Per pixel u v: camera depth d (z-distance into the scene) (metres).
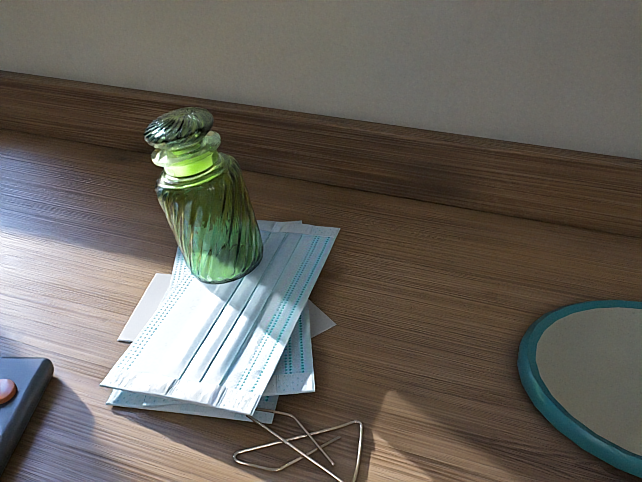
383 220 0.493
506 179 0.479
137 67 0.558
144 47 0.543
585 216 0.475
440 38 0.453
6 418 0.316
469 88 0.468
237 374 0.339
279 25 0.489
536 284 0.426
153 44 0.538
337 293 0.419
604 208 0.466
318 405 0.340
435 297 0.415
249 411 0.316
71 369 0.362
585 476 0.303
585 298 0.414
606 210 0.467
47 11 0.555
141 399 0.340
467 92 0.470
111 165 0.570
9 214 0.501
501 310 0.404
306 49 0.493
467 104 0.475
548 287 0.423
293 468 0.307
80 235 0.476
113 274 0.436
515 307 0.406
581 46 0.425
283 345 0.354
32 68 0.600
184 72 0.544
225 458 0.312
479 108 0.474
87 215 0.500
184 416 0.334
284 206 0.511
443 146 0.481
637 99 0.432
